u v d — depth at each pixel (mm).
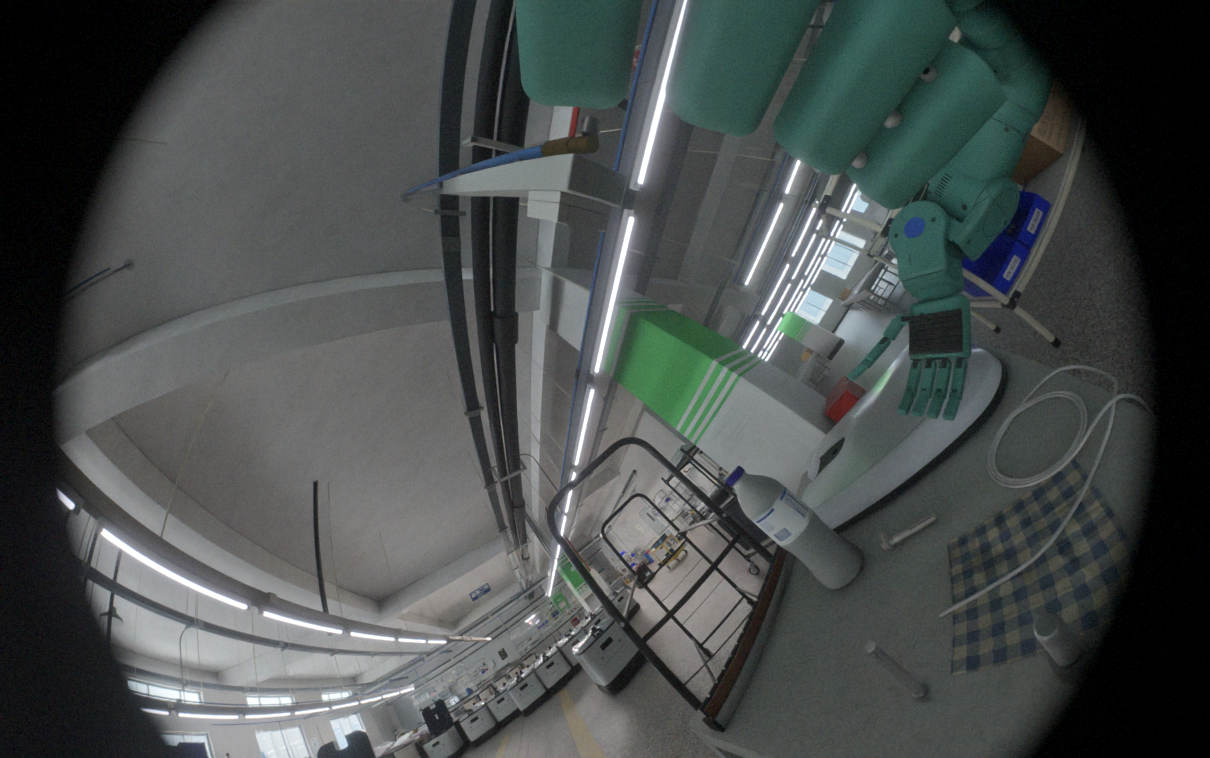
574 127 251
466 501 5412
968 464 191
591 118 208
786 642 303
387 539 4209
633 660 1942
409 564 5188
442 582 6060
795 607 359
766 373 1680
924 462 267
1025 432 113
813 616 300
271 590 2444
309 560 2951
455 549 6316
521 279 2725
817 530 333
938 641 101
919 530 222
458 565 6575
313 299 1419
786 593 421
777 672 261
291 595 2842
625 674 1824
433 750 2026
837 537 325
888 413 401
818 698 169
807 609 327
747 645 342
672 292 5030
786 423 1358
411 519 4430
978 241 128
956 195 126
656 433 8528
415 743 2024
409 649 8560
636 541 11887
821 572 316
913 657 113
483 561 6890
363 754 687
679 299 5393
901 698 92
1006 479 120
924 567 177
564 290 2619
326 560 3250
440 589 5941
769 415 1428
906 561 211
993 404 173
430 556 5645
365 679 6670
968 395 205
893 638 151
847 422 615
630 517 11577
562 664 3350
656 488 9434
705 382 1710
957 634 88
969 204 116
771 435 1451
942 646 94
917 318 219
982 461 168
